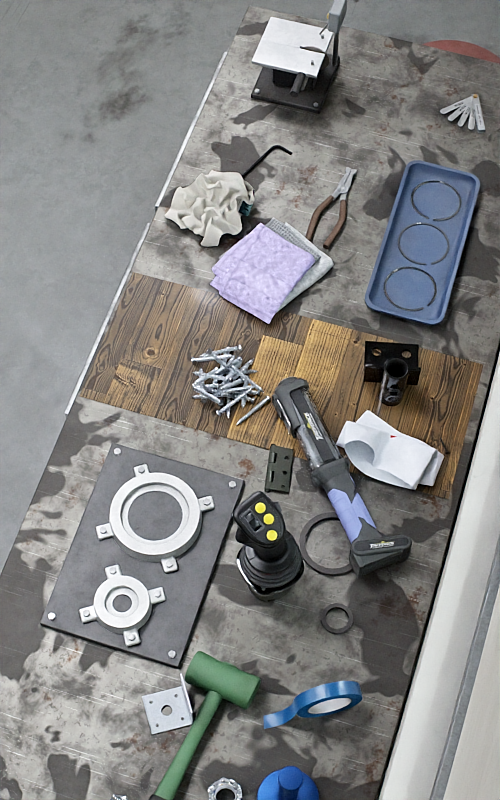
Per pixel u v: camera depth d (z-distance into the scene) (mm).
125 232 3427
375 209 2339
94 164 3540
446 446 2106
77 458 2101
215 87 2484
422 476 2061
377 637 1952
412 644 1946
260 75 2483
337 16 2344
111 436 2120
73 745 1873
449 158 2397
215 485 2064
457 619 1808
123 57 3736
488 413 1966
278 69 2396
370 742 1873
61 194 3491
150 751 1869
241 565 1915
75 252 3397
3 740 1876
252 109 2456
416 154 2402
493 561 1827
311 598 1984
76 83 3688
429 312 2228
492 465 1924
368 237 2309
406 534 2034
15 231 3433
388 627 1960
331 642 1949
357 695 1836
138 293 2252
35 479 3081
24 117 3627
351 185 2366
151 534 2011
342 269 2276
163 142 3576
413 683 1847
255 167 2387
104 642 1938
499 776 482
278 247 2248
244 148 2409
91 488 2075
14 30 3798
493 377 2162
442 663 1777
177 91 3668
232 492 2058
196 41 3764
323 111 2453
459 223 2319
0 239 3420
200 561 2002
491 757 531
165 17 3815
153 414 2138
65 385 3204
